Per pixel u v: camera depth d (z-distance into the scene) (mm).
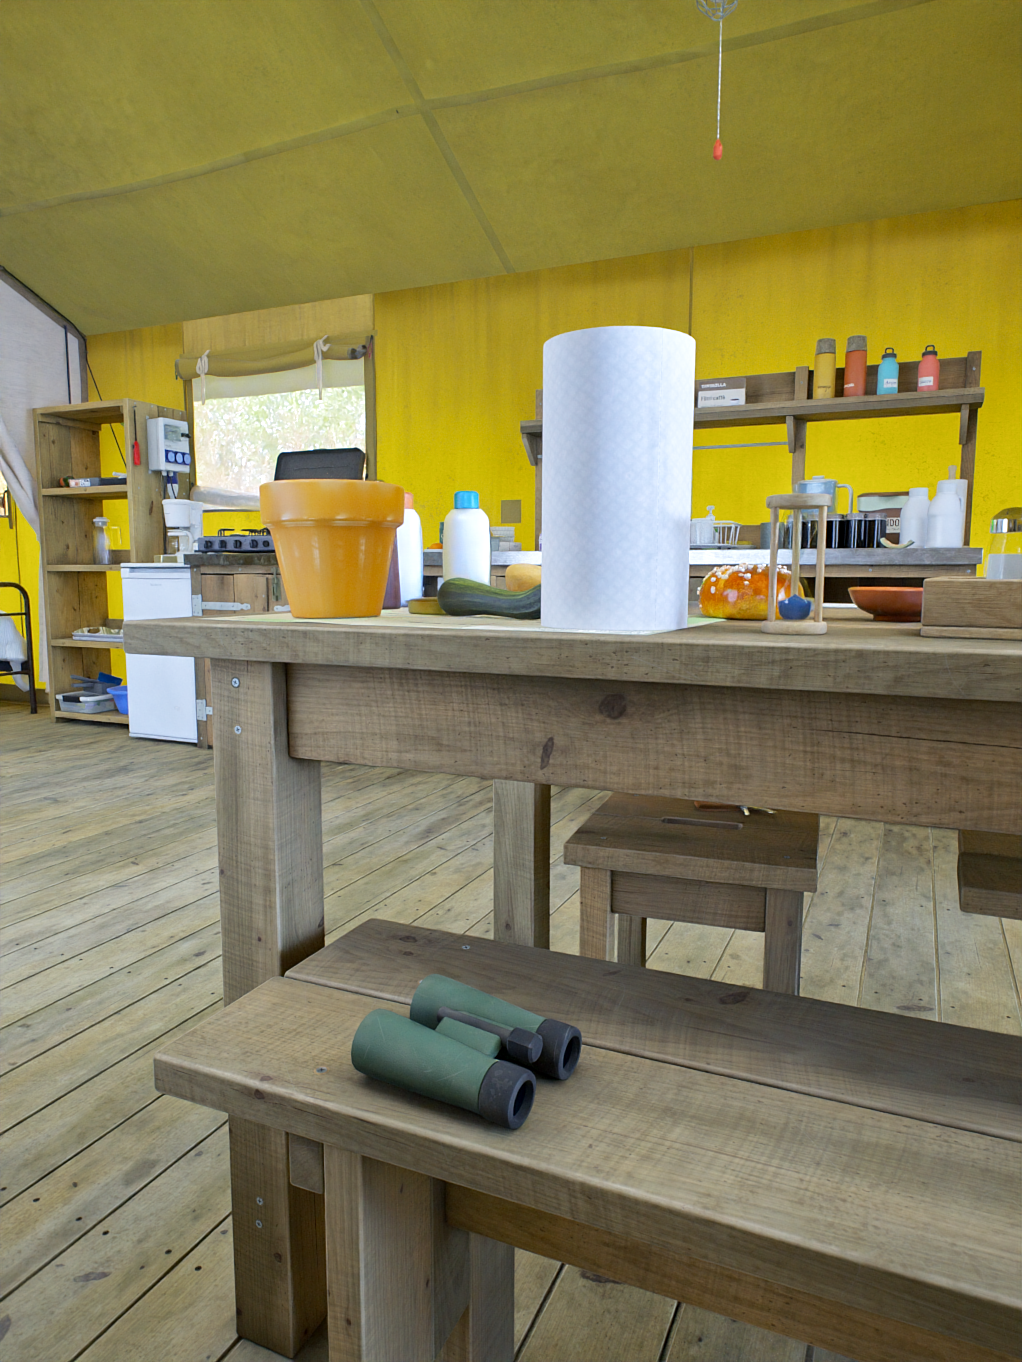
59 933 2003
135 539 4386
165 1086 664
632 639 642
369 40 2958
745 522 3614
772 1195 516
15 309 4575
